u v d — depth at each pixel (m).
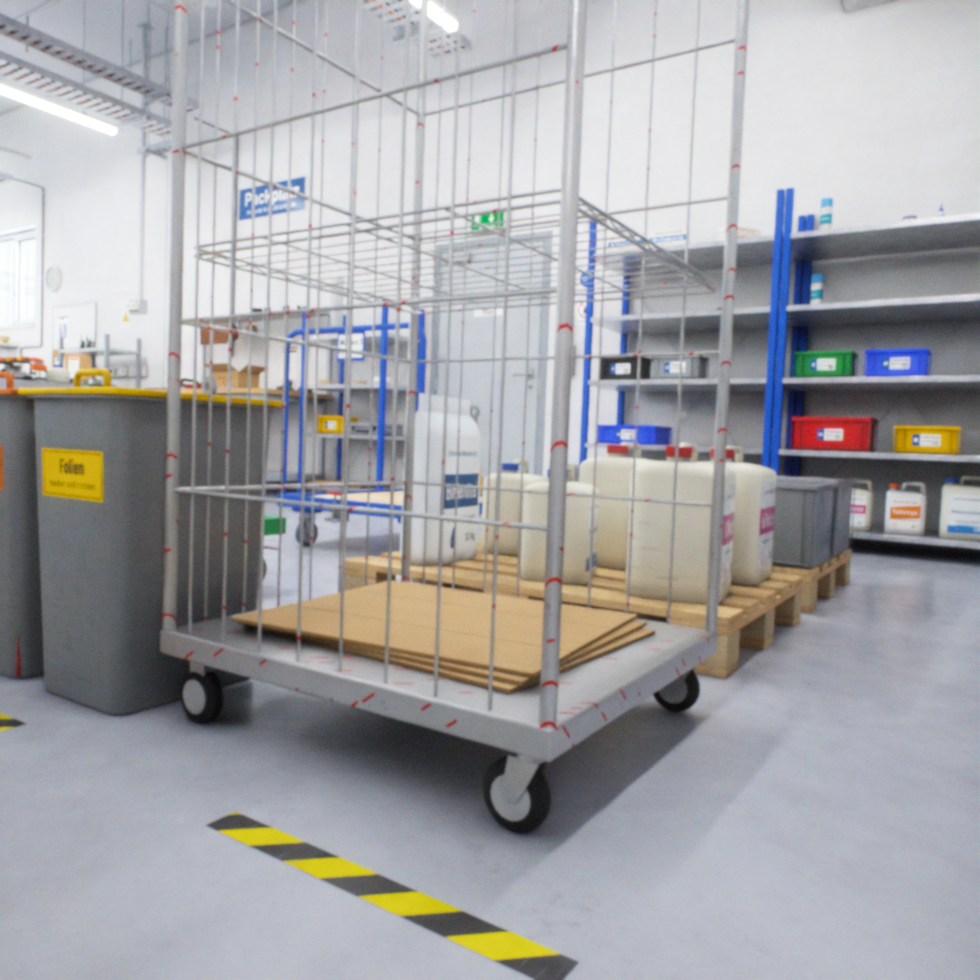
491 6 6.187
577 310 5.828
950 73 4.533
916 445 4.175
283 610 1.513
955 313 4.318
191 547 1.397
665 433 5.082
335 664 1.250
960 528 4.076
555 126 5.904
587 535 2.187
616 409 5.680
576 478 3.543
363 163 6.923
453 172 1.078
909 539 4.131
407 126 6.654
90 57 6.263
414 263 1.958
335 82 7.084
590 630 1.444
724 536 1.987
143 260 7.982
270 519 2.630
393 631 1.380
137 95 8.654
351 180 1.761
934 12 4.570
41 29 8.001
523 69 6.042
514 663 1.207
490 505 2.729
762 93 5.095
